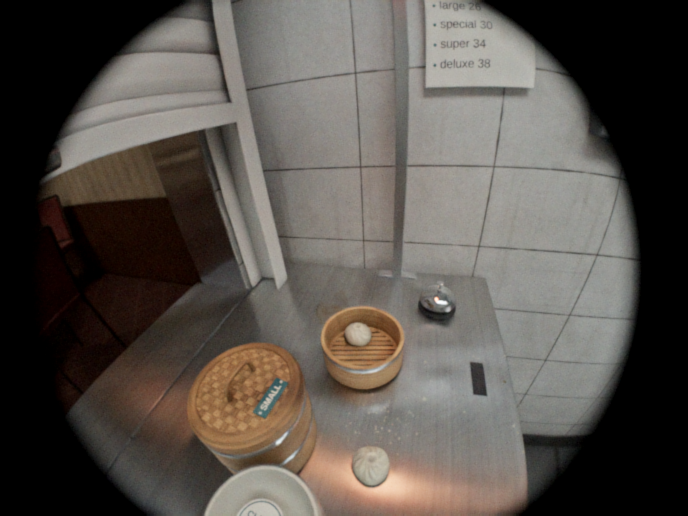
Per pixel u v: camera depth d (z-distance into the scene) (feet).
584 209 1.753
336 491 1.080
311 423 1.172
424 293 1.940
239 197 2.123
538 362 2.652
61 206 6.668
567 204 1.779
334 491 1.081
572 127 1.504
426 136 1.839
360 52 1.653
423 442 1.218
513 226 1.997
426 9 1.370
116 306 6.731
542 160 1.685
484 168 1.839
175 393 1.566
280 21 1.653
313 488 1.098
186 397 1.539
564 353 2.492
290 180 2.328
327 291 2.292
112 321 6.201
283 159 2.238
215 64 1.412
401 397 1.432
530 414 3.151
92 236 7.488
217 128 1.803
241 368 1.025
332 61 1.729
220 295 2.374
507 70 1.430
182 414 1.444
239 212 2.146
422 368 1.571
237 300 2.289
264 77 1.903
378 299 2.139
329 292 2.277
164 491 1.085
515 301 2.347
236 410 0.964
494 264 2.217
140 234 6.699
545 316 2.335
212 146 1.780
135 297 7.010
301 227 2.567
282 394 1.017
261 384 1.054
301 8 1.575
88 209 6.831
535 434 3.366
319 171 2.210
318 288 2.341
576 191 1.710
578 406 2.846
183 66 1.204
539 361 2.641
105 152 0.875
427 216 2.162
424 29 1.476
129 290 7.347
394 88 1.725
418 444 1.213
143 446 1.279
